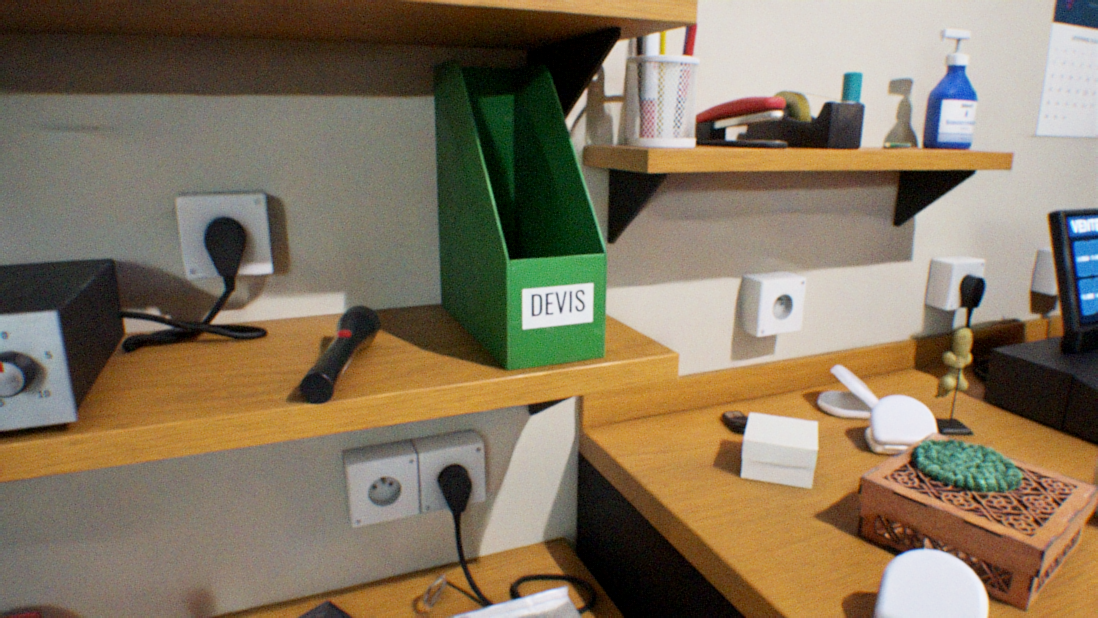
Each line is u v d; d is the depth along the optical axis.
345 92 0.725
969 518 0.599
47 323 0.441
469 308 0.694
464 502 0.822
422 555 0.897
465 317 0.711
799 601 0.589
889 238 1.100
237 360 0.615
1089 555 0.646
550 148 0.698
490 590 0.860
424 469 0.817
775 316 0.999
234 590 0.806
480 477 0.850
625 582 0.852
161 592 0.772
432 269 0.810
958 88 0.940
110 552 0.739
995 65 1.107
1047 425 0.945
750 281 0.978
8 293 0.495
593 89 0.836
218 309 0.667
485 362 0.618
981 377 1.120
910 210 1.061
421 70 0.750
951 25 1.046
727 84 0.910
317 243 0.751
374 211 0.767
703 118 0.866
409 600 0.839
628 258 0.913
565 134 0.661
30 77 0.610
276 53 0.689
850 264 1.078
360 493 0.791
